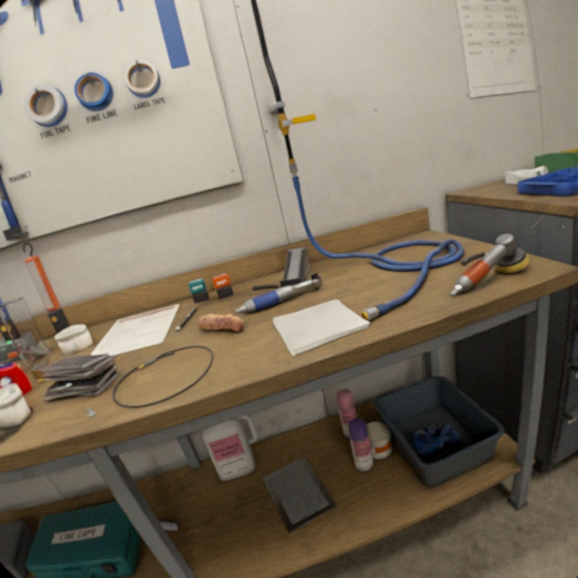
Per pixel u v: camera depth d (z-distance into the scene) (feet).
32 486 4.253
